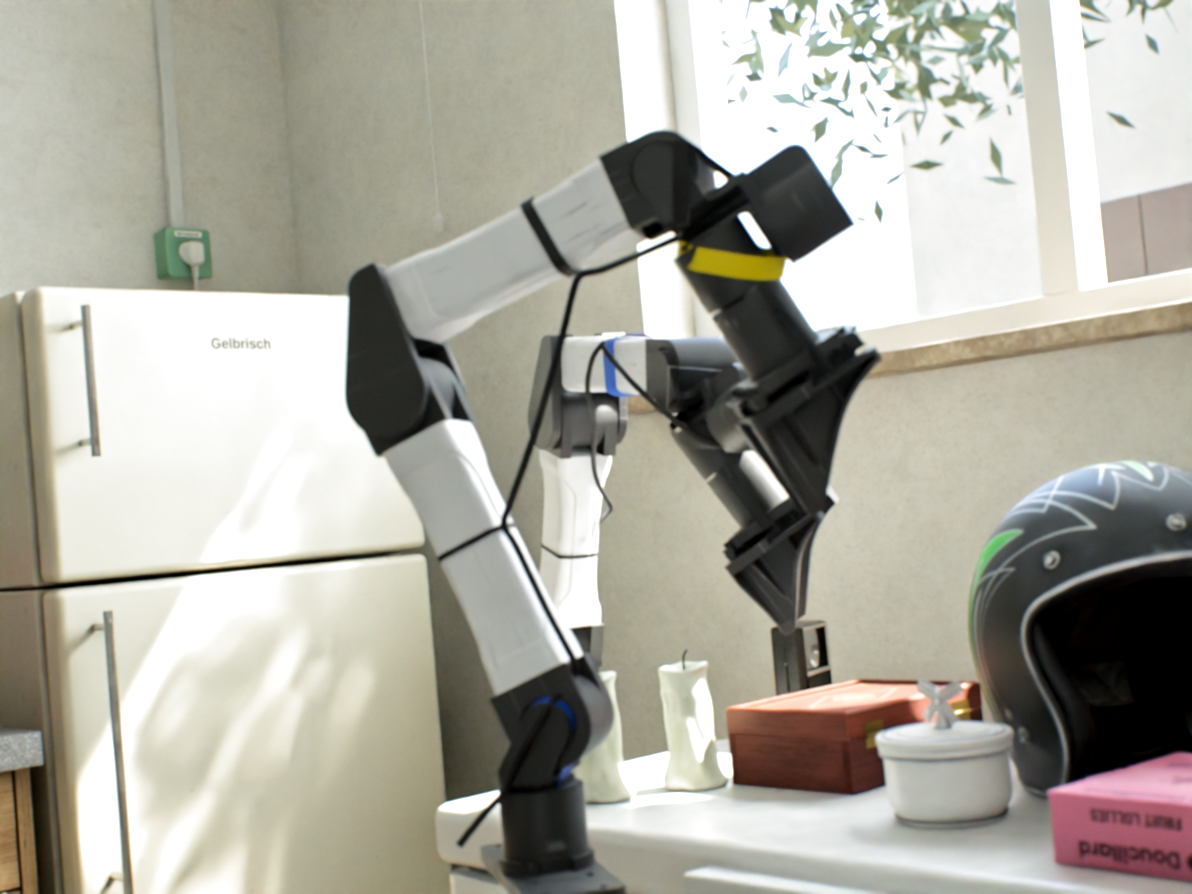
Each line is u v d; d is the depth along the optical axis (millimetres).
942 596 1890
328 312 2201
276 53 2947
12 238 2583
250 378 2110
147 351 2016
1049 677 1235
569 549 1720
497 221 1148
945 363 1806
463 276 1152
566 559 1721
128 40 2751
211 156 2837
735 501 1446
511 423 2483
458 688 2610
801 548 1417
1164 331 1628
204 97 2839
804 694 1535
